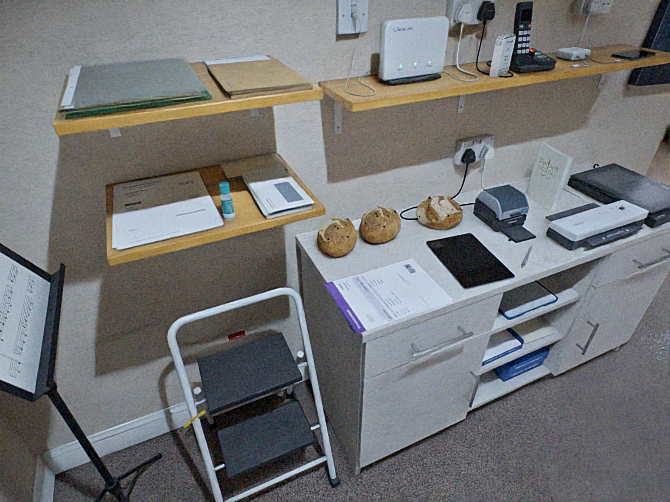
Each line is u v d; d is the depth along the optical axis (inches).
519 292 60.03
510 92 58.96
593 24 58.70
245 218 37.49
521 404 69.20
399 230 54.42
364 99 41.01
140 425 62.40
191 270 52.65
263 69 35.54
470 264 50.51
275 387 51.07
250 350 55.51
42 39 34.84
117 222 36.65
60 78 36.74
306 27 43.01
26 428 54.93
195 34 39.24
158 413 63.12
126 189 41.58
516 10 47.40
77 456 60.34
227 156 46.77
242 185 42.61
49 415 55.36
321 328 57.43
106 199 40.39
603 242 52.85
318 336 60.06
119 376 56.77
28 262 40.13
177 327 46.48
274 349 55.60
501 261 51.52
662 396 70.31
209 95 30.73
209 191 41.61
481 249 52.95
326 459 57.97
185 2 37.60
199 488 58.74
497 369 68.68
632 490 58.28
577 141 70.80
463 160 59.72
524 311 57.32
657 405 68.95
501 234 56.29
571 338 64.68
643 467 60.82
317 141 50.44
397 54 43.65
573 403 69.31
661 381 72.71
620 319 68.61
